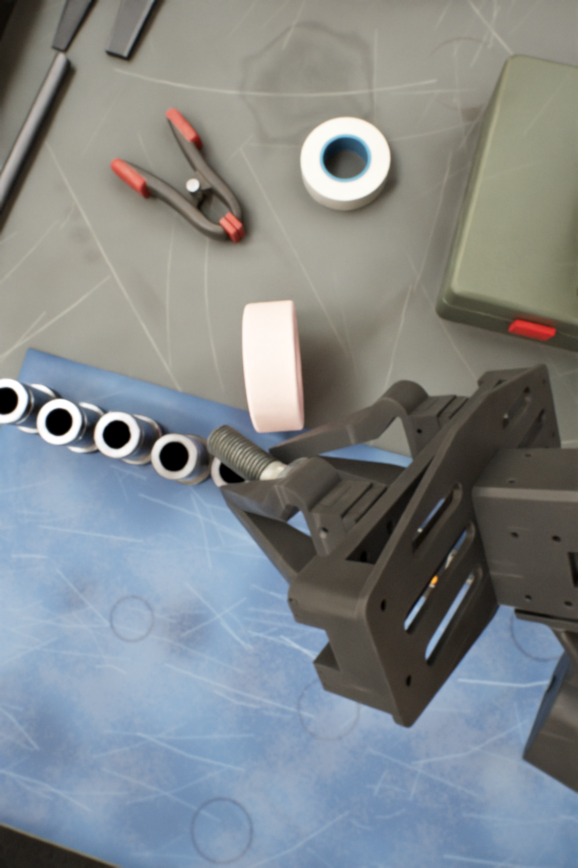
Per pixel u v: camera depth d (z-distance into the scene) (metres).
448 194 0.343
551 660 0.309
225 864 0.304
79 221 0.352
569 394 0.327
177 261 0.346
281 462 0.263
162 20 0.366
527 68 0.302
